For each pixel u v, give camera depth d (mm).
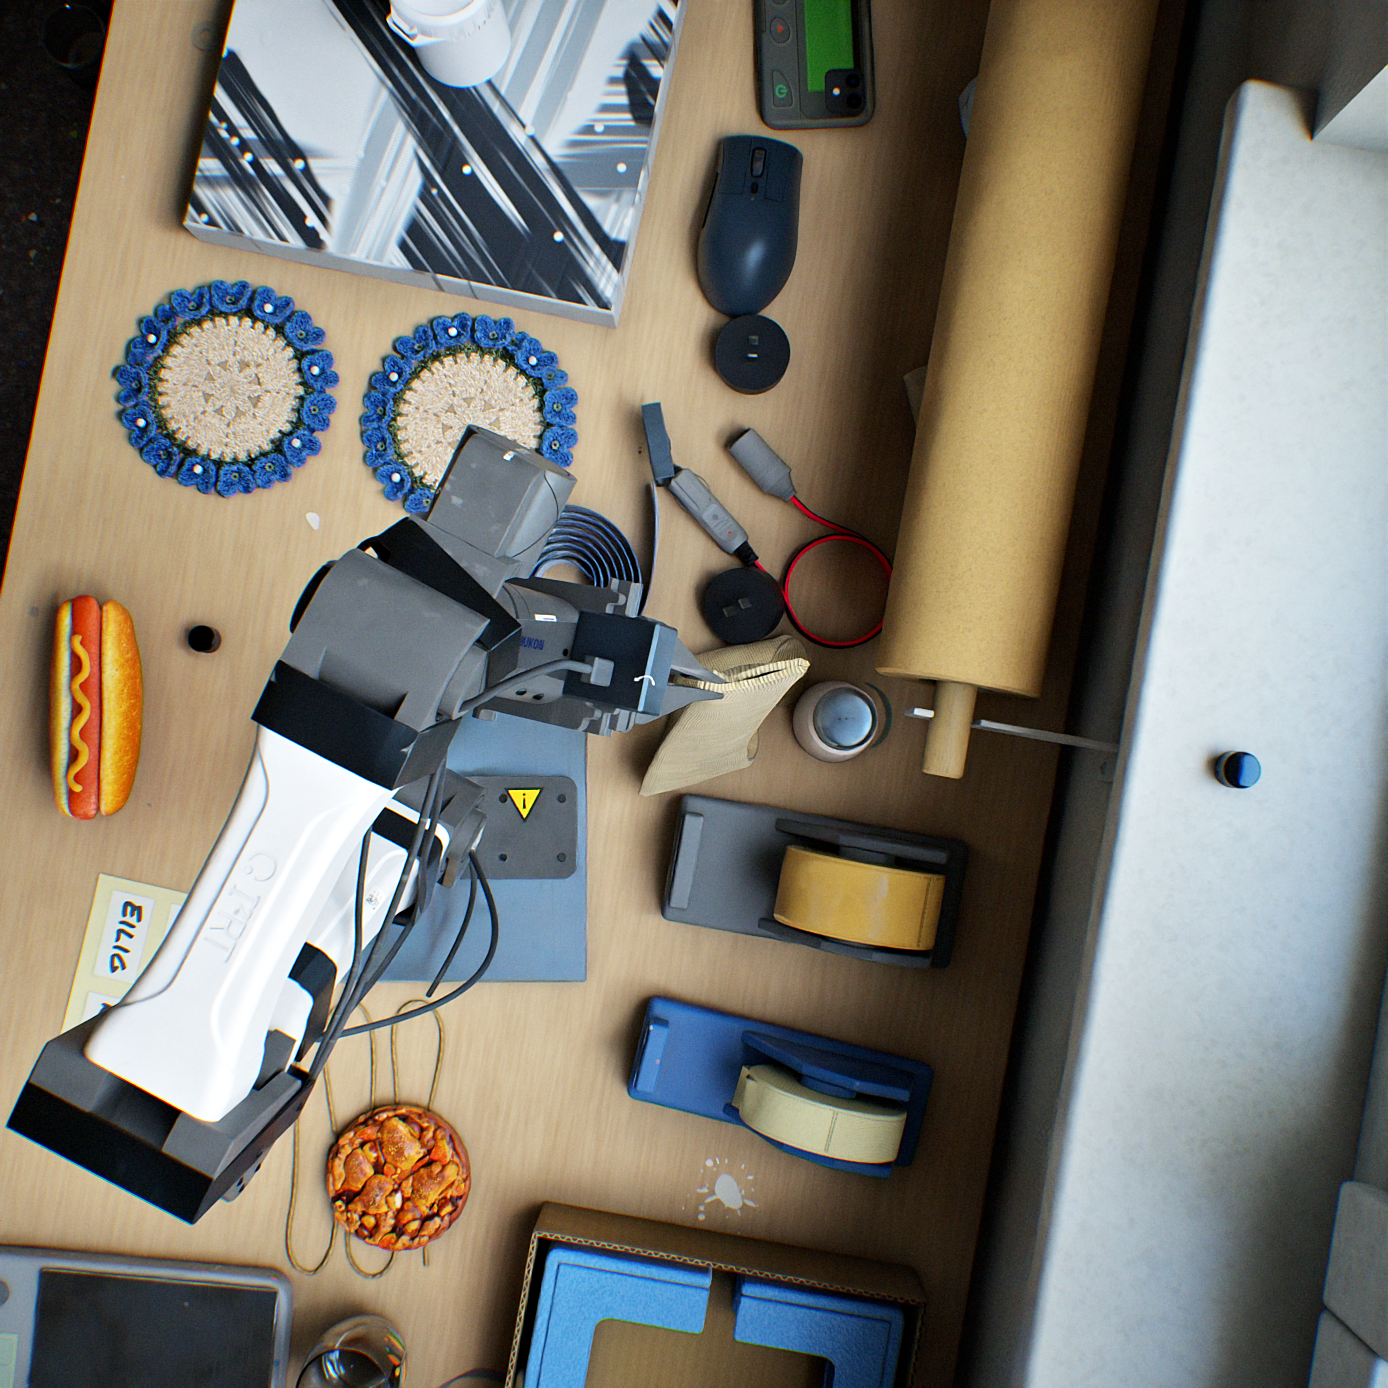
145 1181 675
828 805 1116
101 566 1122
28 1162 1108
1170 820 816
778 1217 1106
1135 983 813
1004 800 1116
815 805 1116
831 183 1130
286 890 673
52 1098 674
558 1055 1110
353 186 1090
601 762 1117
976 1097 1109
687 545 1122
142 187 1131
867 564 1121
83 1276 1074
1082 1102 811
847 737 1007
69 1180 1108
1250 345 824
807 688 1118
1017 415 921
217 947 672
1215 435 822
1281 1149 810
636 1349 1099
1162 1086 811
